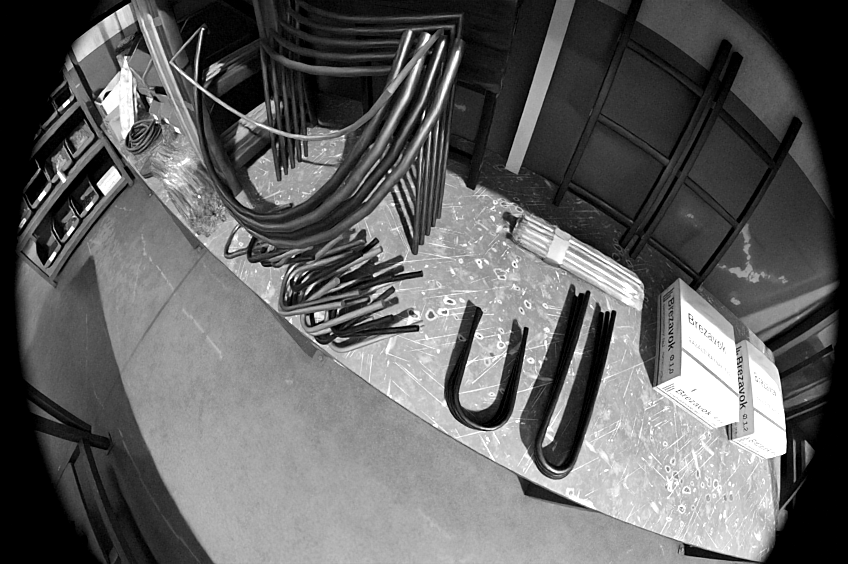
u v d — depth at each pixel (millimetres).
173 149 762
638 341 628
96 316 909
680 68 450
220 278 1113
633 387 566
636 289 636
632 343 624
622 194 819
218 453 775
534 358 591
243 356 962
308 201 365
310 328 503
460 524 767
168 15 308
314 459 827
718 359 499
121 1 805
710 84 393
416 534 744
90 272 1025
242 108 920
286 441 841
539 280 692
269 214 409
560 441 506
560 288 686
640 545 694
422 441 893
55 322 814
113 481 589
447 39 257
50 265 886
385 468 840
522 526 765
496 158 925
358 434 885
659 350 601
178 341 944
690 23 356
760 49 254
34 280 890
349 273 656
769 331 654
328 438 866
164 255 1142
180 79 426
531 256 727
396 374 554
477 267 694
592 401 503
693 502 415
